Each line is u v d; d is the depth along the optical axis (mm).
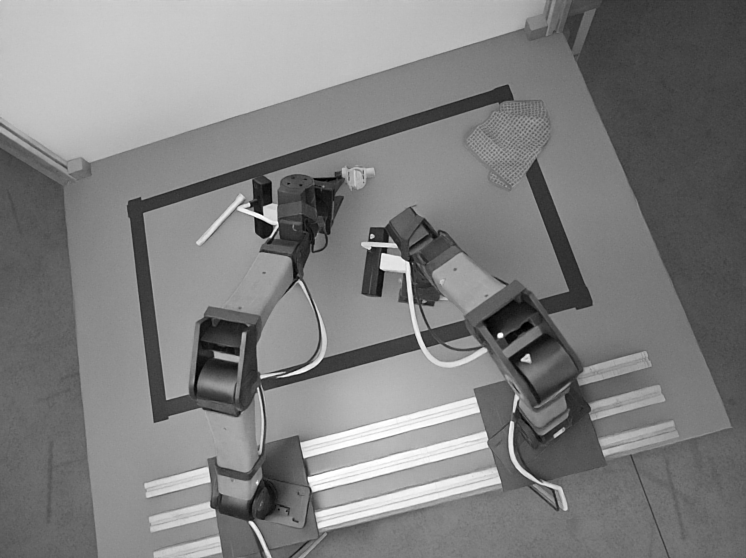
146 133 1260
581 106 1167
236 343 738
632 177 1946
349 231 1168
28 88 1034
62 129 1171
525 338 1057
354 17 1076
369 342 1099
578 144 1145
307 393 1090
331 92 1265
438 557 1715
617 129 2002
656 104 2005
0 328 2153
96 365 1170
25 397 2059
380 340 1097
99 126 1194
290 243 907
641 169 1949
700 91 1994
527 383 638
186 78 1121
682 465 1683
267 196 1016
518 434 970
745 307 1777
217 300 1170
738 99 1965
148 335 1171
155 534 1059
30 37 925
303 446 1034
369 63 1223
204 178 1253
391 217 1162
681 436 973
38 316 2142
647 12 2110
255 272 852
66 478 1953
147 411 1127
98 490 1098
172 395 1129
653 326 1029
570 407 969
